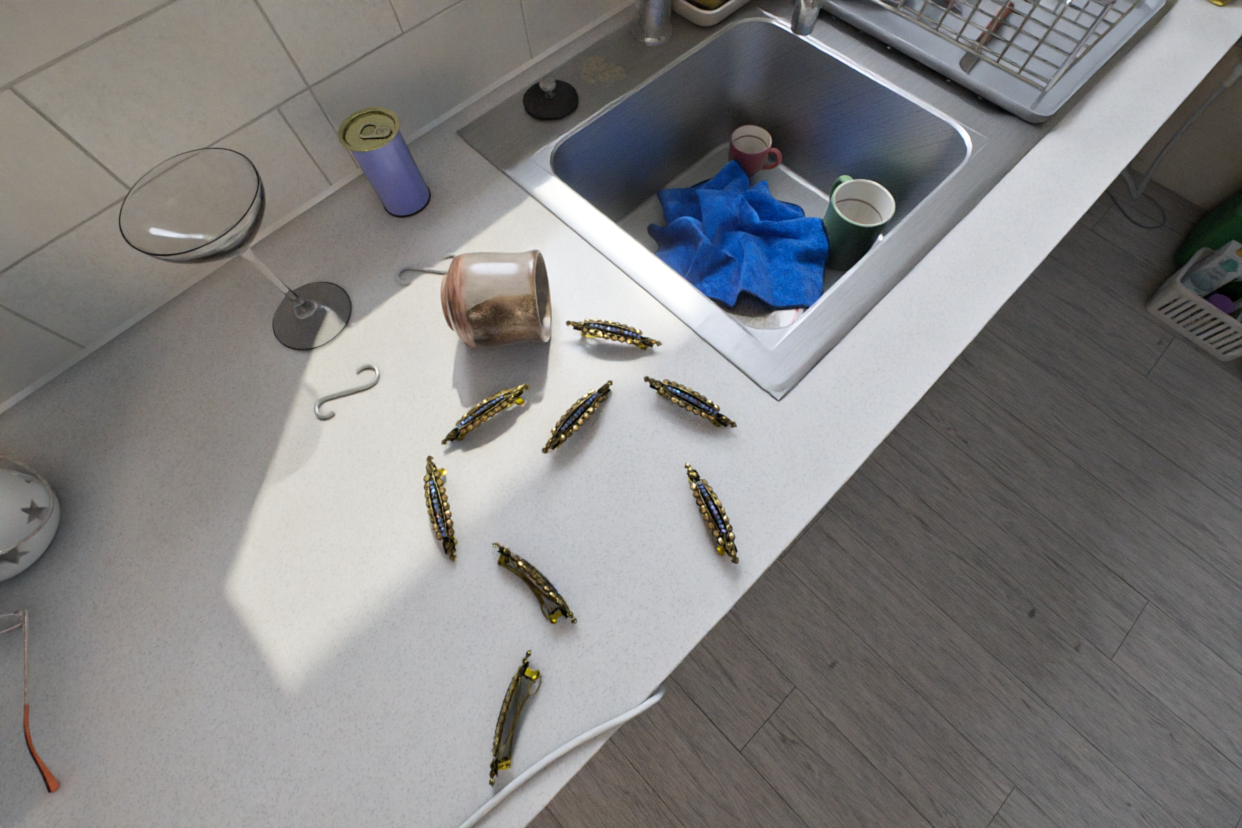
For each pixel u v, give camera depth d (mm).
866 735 1145
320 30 473
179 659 406
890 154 677
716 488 447
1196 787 1086
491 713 388
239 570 431
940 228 539
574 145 620
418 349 505
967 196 554
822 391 477
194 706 394
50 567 436
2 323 450
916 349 490
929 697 1168
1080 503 1319
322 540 439
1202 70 624
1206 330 1492
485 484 453
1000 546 1286
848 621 1234
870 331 499
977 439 1391
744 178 774
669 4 624
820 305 508
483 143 602
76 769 379
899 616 1234
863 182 679
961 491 1341
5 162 385
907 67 644
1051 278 1575
